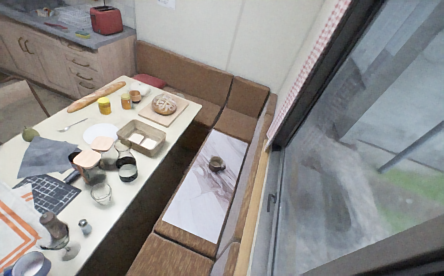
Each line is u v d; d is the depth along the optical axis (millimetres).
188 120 1512
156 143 1261
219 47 1944
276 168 1120
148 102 1558
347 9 744
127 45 2063
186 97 2226
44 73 2164
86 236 838
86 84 2064
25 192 897
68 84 2154
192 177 1499
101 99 1311
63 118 1257
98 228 869
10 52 2134
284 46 1759
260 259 762
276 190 1004
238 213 995
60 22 1824
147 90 1601
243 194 1082
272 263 731
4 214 824
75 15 1948
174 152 2206
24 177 951
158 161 1187
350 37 804
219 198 1425
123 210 948
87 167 876
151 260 1072
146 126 1270
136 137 1259
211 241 1207
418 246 249
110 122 1321
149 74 2312
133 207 1686
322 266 446
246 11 1681
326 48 850
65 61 1949
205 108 2159
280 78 1948
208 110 2145
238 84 2037
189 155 2223
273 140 1276
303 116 1058
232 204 1419
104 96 1476
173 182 1939
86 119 1291
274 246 776
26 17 1745
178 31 1972
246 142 1920
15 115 2082
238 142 1890
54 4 2084
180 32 1972
